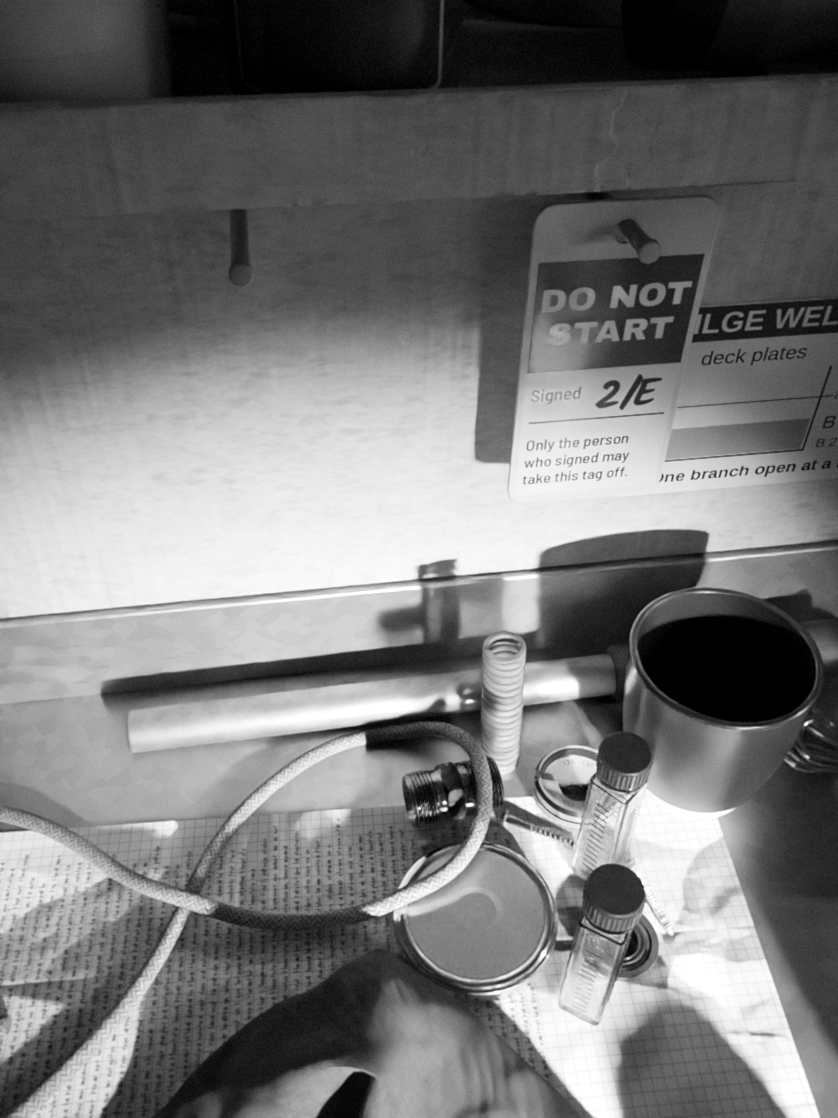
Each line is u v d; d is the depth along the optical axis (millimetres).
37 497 474
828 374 493
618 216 382
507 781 530
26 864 491
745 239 438
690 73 325
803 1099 423
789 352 481
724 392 491
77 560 502
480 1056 410
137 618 529
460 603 558
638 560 562
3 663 537
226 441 468
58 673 548
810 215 435
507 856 487
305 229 406
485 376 465
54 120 256
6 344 420
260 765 534
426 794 492
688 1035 440
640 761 429
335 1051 389
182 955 461
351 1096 396
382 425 475
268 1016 422
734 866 498
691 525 550
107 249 399
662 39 292
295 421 467
